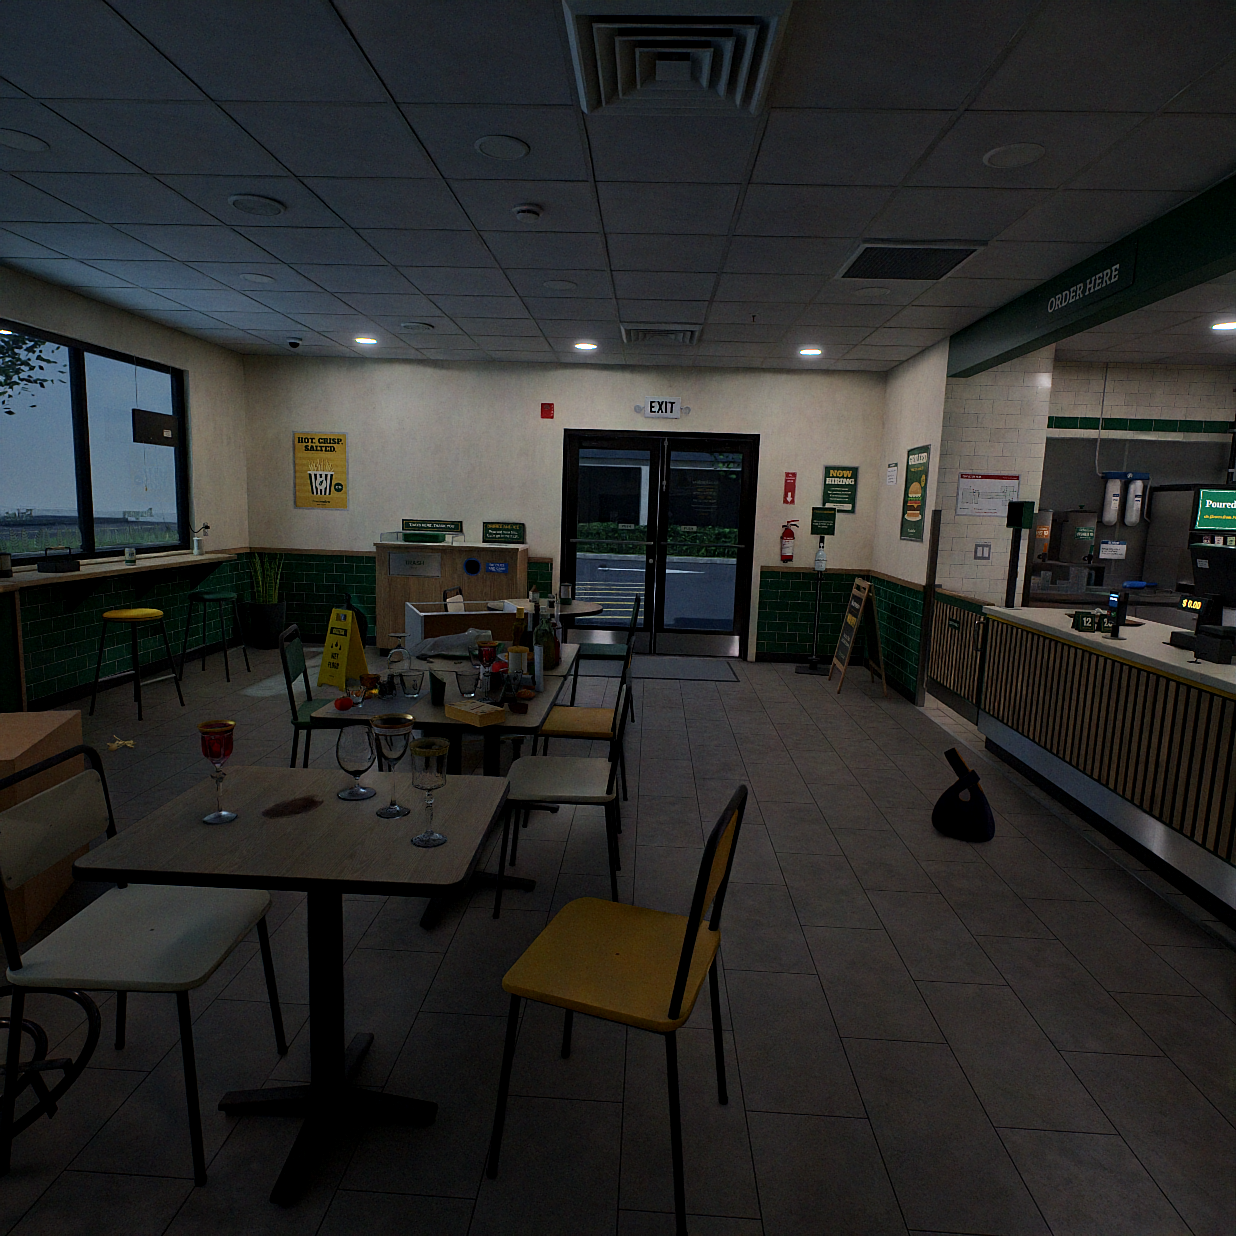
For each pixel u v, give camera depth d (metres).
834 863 3.337
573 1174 1.751
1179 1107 2.012
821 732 5.296
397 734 1.756
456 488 7.571
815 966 2.579
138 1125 1.845
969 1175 1.783
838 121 2.621
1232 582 3.394
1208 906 3.027
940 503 5.871
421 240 3.982
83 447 5.532
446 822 1.773
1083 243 3.695
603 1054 2.135
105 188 3.428
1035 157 2.820
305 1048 2.119
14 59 2.409
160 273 4.758
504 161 3.018
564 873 3.166
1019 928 2.860
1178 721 3.144
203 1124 1.854
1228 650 3.173
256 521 7.704
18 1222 1.593
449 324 5.893
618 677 6.751
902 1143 1.867
